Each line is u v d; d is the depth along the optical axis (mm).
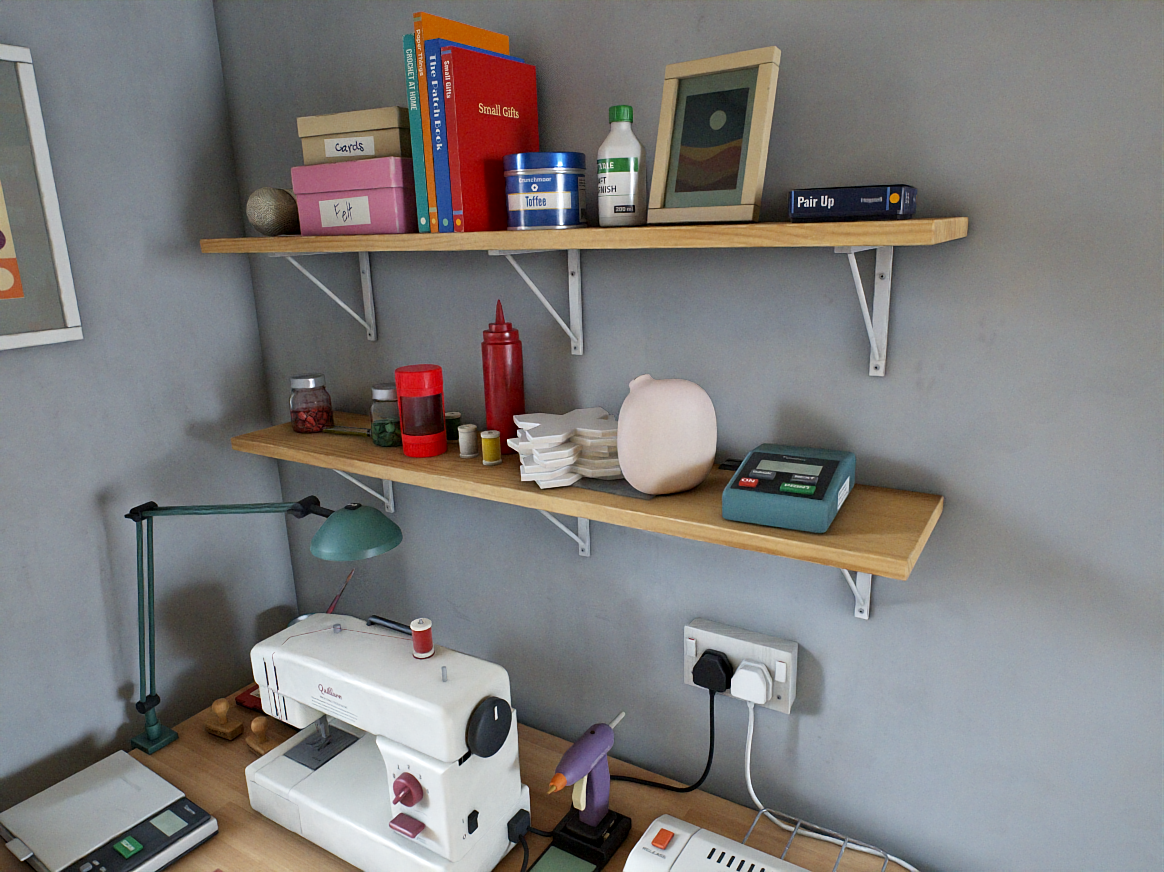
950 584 909
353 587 1495
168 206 1295
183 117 1300
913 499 876
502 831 1000
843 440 935
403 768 925
